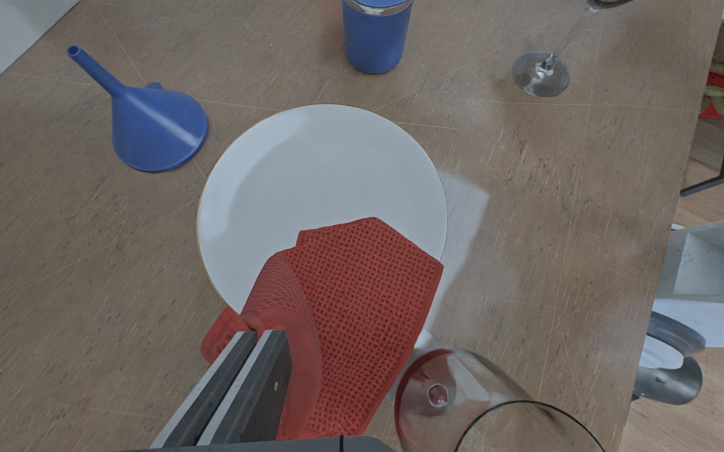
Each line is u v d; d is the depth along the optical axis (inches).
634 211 14.30
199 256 13.31
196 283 12.98
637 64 16.77
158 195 14.07
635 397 31.32
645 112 15.89
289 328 5.89
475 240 13.75
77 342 12.23
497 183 14.57
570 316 12.88
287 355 4.74
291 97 15.73
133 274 13.03
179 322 12.52
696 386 25.78
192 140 14.32
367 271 12.47
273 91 15.82
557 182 14.65
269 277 8.66
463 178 14.61
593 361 12.40
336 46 16.73
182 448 2.34
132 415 11.54
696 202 45.80
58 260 13.14
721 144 48.75
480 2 17.86
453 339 12.53
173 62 16.22
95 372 11.94
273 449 2.28
